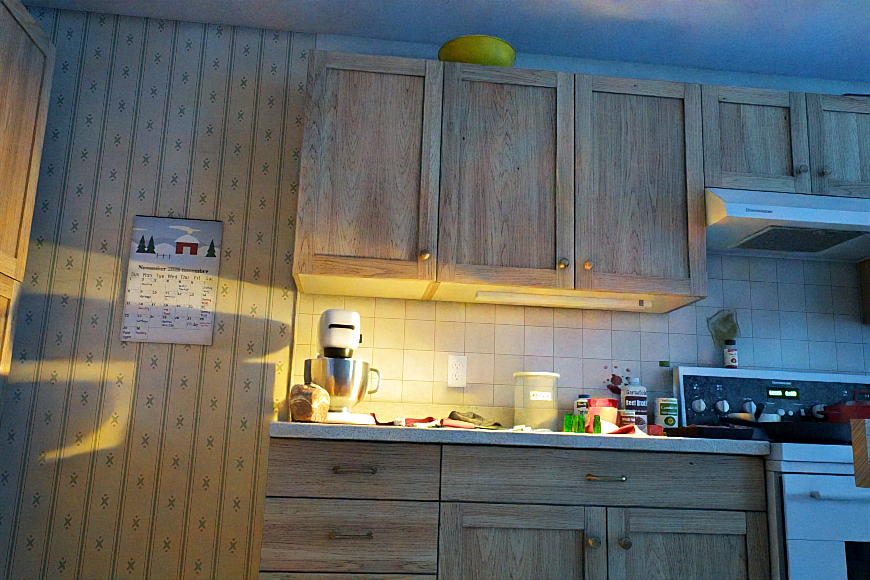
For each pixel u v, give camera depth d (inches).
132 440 96.08
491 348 103.60
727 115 101.15
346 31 109.06
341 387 84.47
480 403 101.93
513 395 102.66
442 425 78.21
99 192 101.80
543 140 97.40
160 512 94.79
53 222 100.32
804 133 101.57
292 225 103.93
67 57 104.97
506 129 97.11
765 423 85.42
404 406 100.07
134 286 99.61
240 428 97.87
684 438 78.78
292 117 107.01
